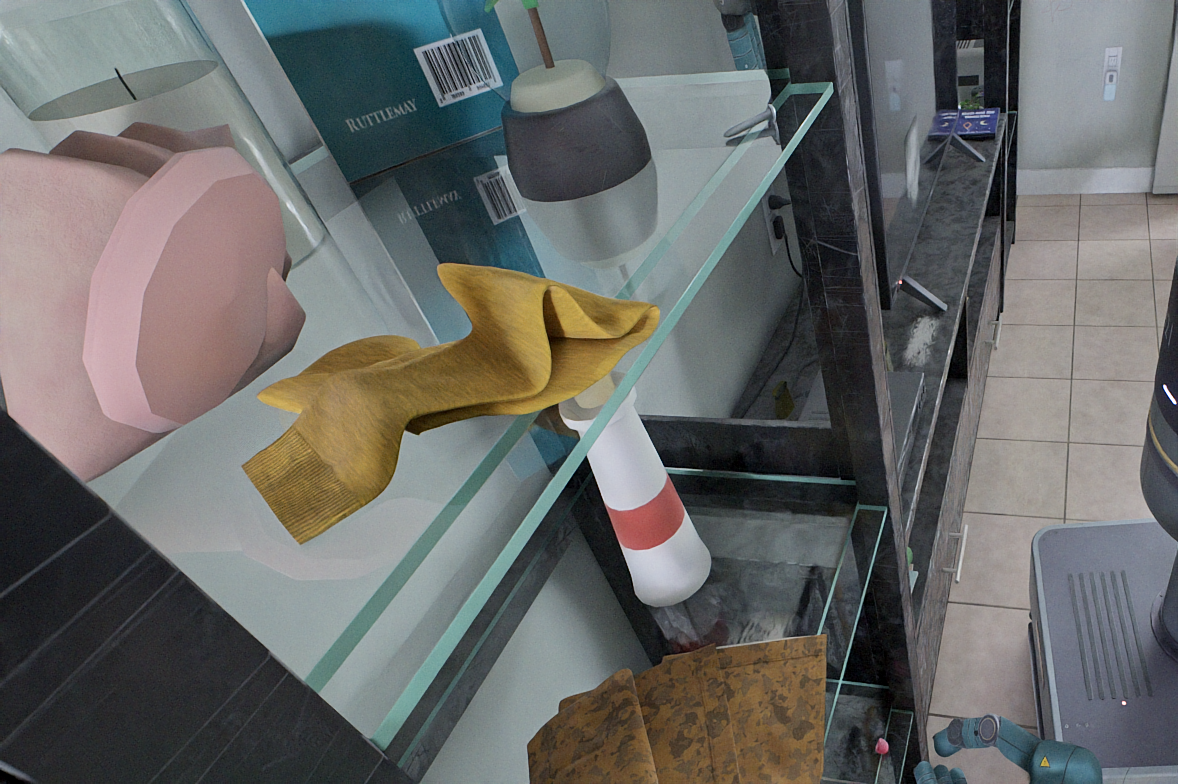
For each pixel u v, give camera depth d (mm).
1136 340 2315
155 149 268
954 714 1514
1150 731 1114
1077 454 1995
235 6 492
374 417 247
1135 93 2764
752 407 1255
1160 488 955
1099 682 1176
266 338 291
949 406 1637
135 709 130
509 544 223
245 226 265
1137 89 2754
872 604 928
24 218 242
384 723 185
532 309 258
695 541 694
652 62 979
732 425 768
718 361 1233
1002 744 807
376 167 458
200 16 473
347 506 239
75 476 120
